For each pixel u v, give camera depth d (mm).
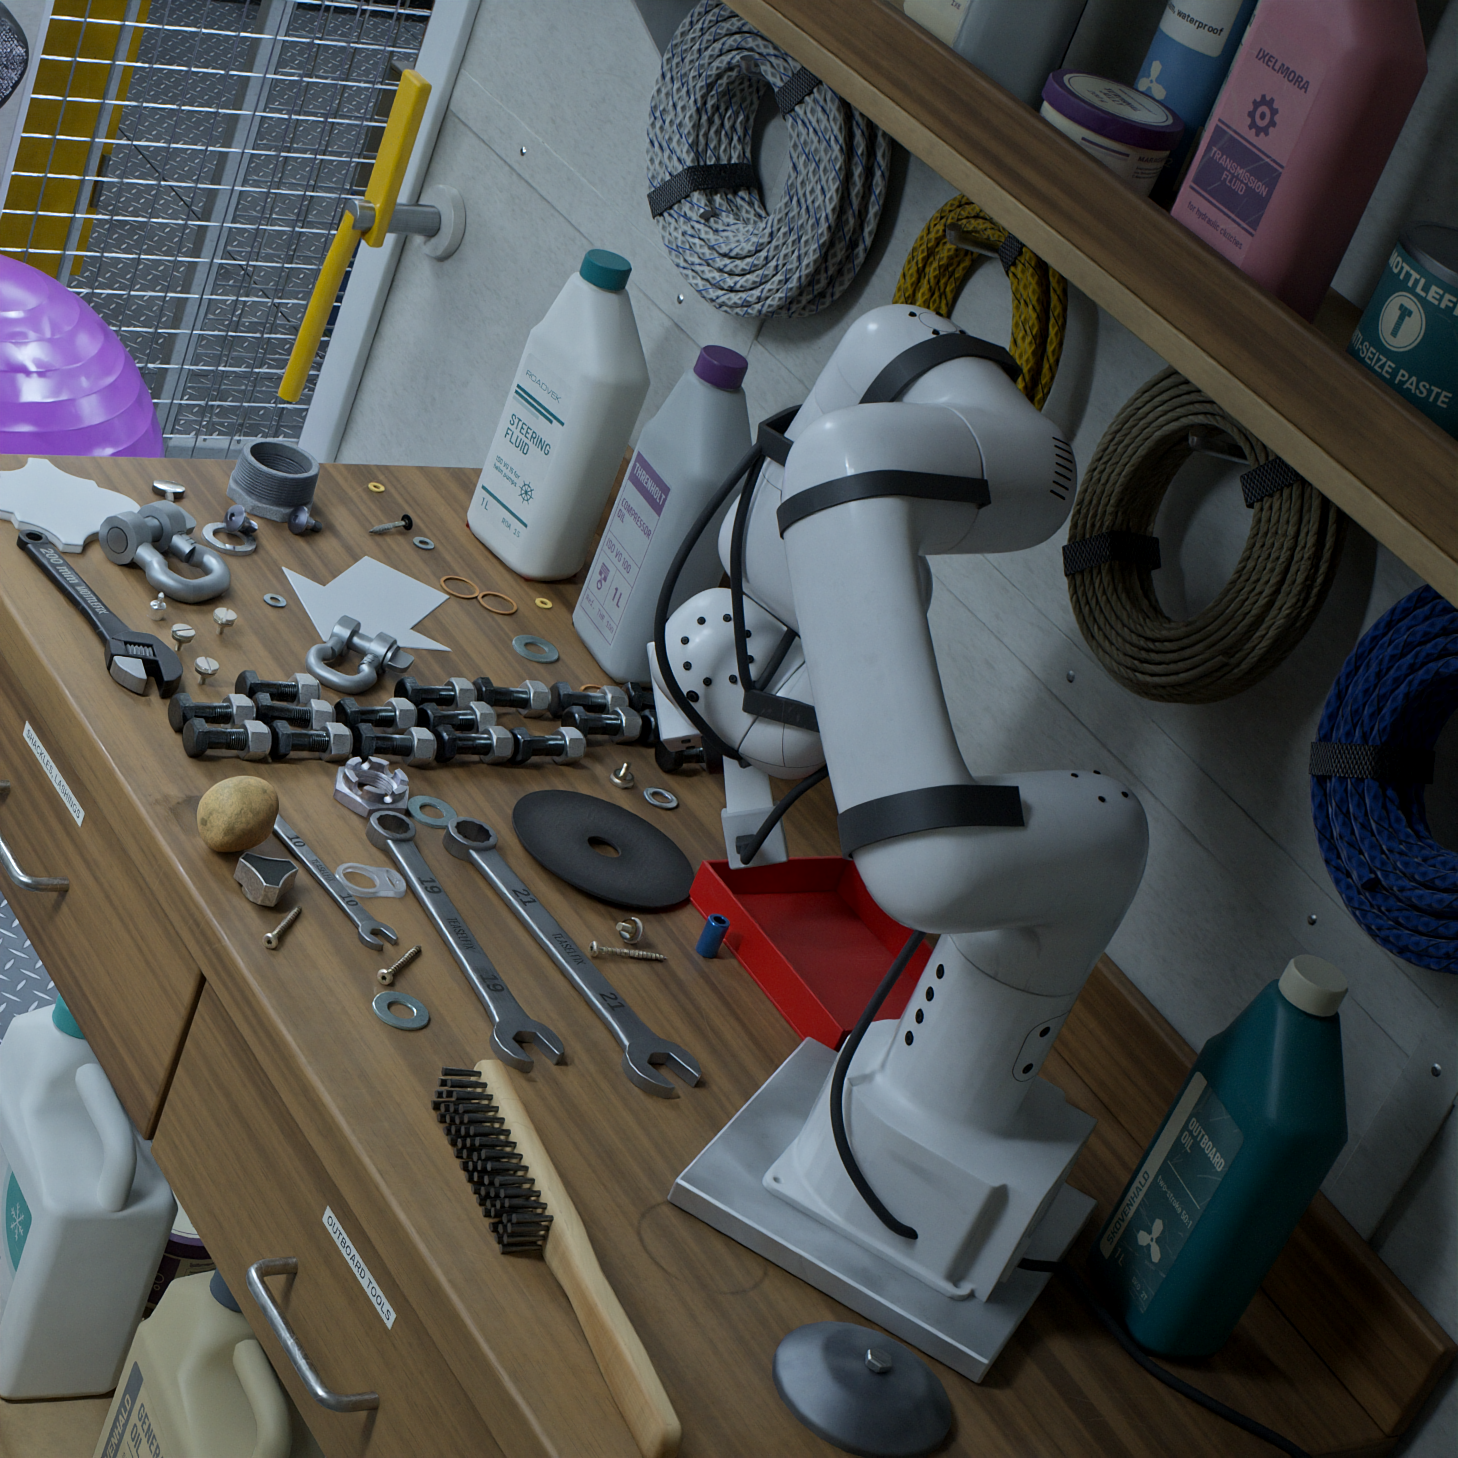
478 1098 1733
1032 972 1630
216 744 1990
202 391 4441
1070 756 1962
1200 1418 1700
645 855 2020
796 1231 1719
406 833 1959
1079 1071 1942
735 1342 1660
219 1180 1902
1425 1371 1696
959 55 1740
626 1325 1603
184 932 1887
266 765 2007
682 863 2027
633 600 2164
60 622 2089
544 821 2013
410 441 2655
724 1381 1632
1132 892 1615
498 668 2181
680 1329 1658
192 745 1983
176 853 1903
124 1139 2368
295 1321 1826
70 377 3123
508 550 2291
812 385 2170
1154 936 1903
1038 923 1602
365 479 2366
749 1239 1721
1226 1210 1664
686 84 2153
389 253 2645
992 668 2023
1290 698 1790
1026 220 1691
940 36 1889
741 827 1915
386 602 2215
